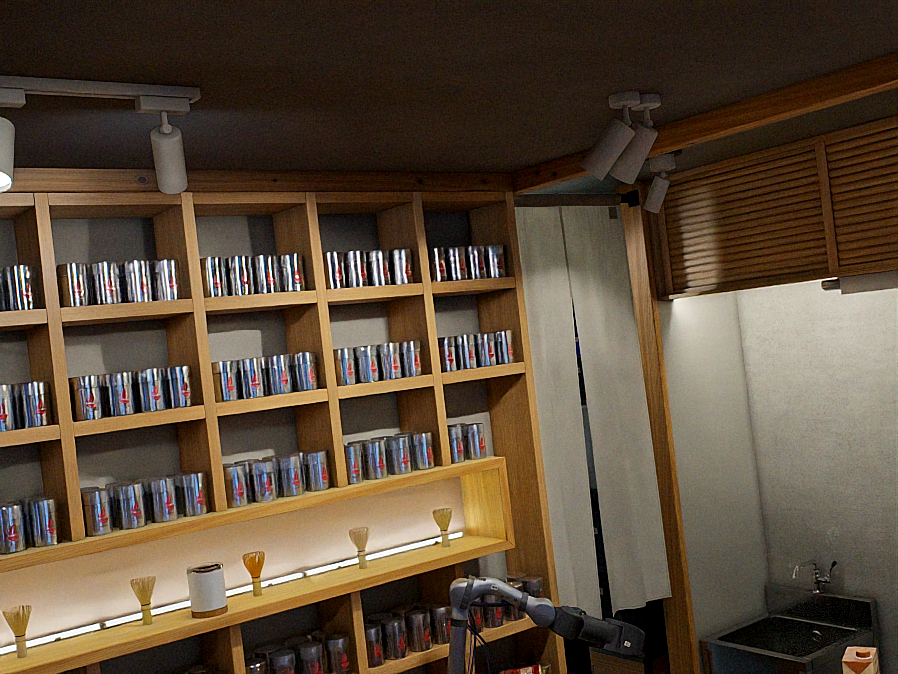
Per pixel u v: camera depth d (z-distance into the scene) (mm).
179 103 1809
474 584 2730
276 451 2890
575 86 2148
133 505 2437
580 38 1797
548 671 3168
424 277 2980
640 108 2335
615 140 2262
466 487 3168
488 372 3097
